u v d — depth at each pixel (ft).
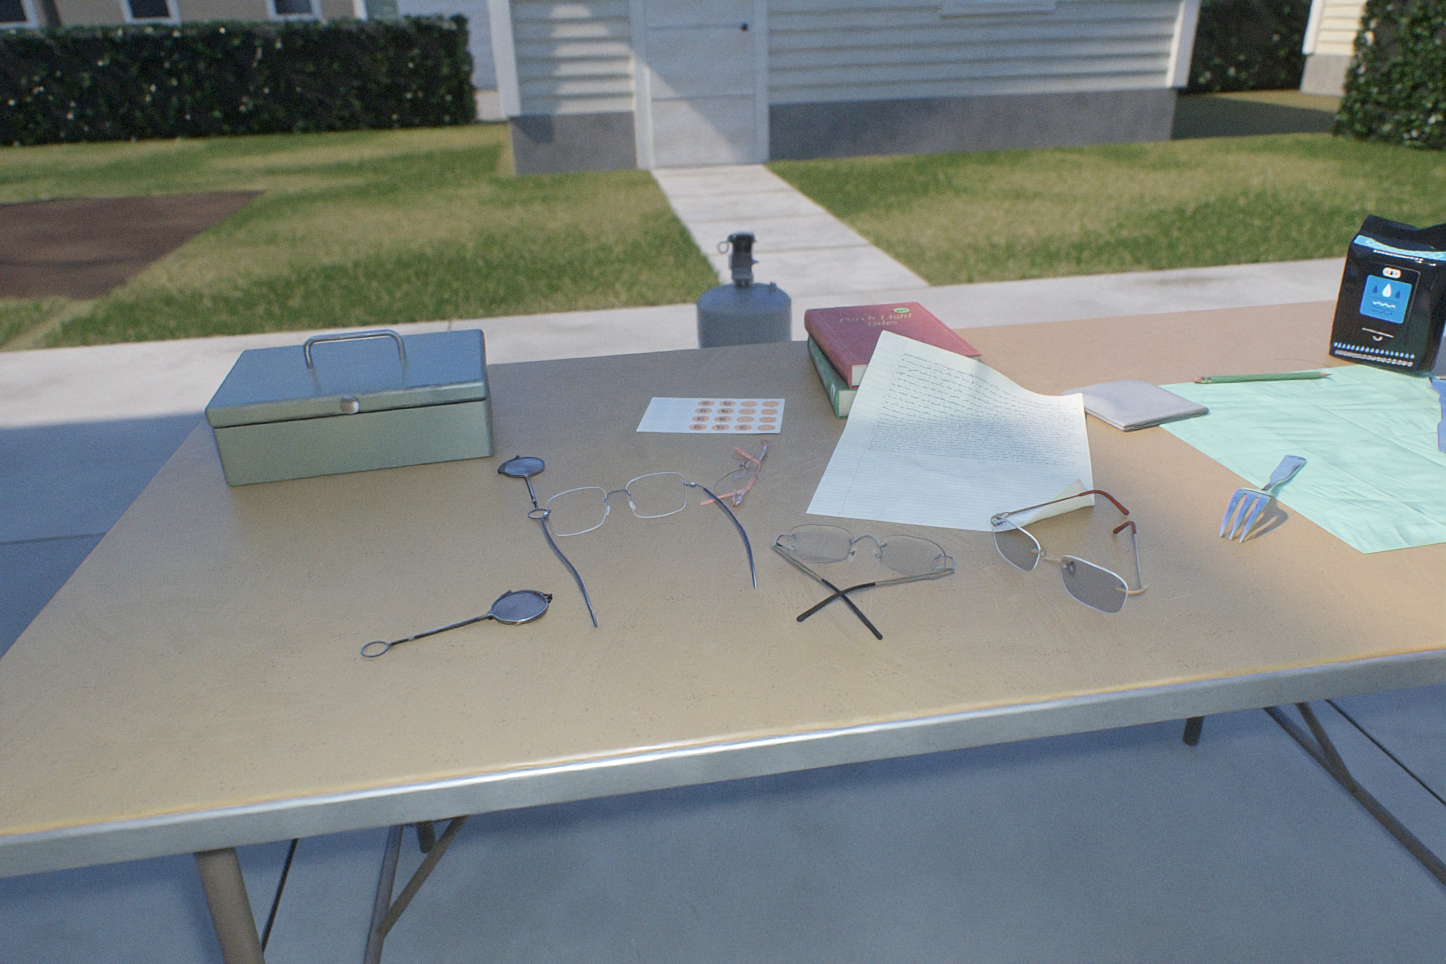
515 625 2.344
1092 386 3.551
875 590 2.438
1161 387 3.631
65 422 10.416
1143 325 4.329
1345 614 2.288
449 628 2.327
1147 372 3.789
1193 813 5.006
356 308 14.010
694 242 17.336
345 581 2.549
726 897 4.615
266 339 12.932
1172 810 5.028
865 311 3.922
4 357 12.544
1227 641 2.206
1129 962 4.245
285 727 2.029
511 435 3.401
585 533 2.747
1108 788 5.180
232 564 2.646
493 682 2.146
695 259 16.096
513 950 4.387
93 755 1.968
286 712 2.073
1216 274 14.549
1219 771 5.270
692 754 1.953
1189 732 5.363
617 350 12.092
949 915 4.489
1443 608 2.299
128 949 4.448
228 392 3.077
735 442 3.292
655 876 4.739
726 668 2.168
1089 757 5.395
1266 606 2.327
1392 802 5.035
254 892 4.719
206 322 13.291
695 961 4.310
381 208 21.290
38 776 1.917
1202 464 3.037
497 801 1.924
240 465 3.060
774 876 4.719
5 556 7.801
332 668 2.209
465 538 2.741
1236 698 2.124
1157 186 20.475
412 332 13.032
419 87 35.586
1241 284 14.014
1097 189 20.901
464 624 2.341
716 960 4.312
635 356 4.140
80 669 2.233
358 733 2.005
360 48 34.768
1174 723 5.627
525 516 2.850
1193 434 3.236
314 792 1.865
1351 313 3.785
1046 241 16.466
